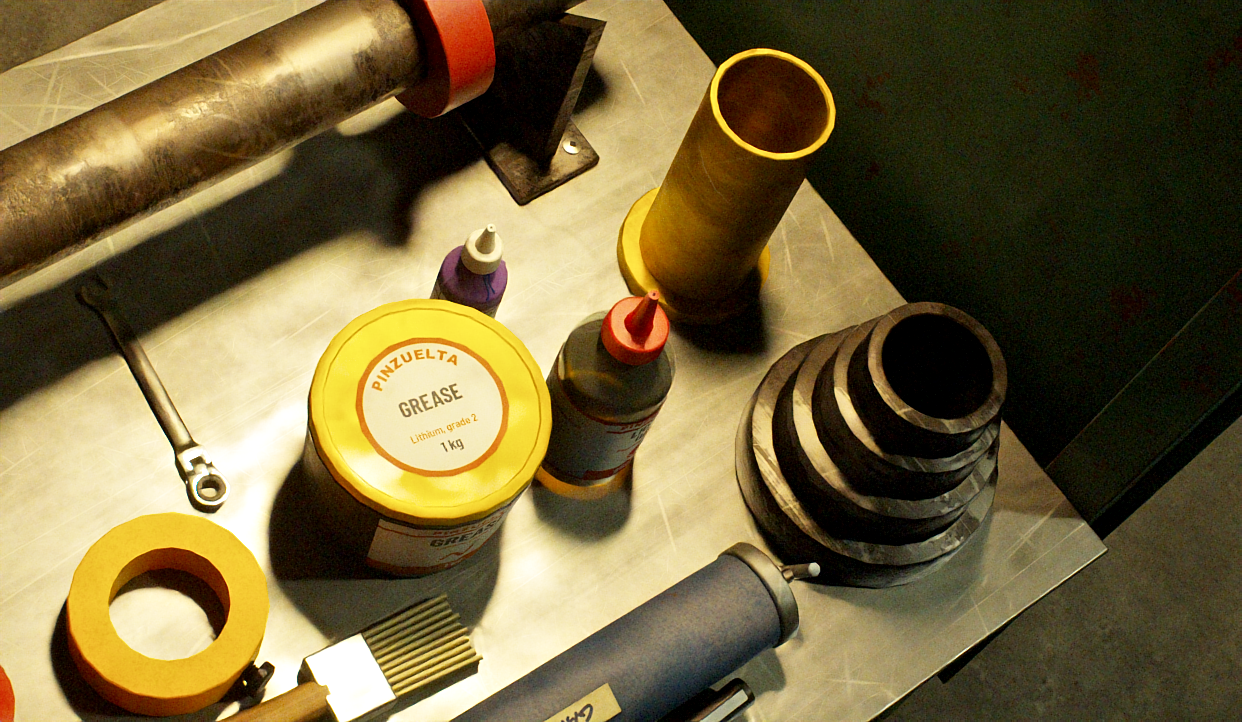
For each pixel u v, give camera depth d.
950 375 1.256
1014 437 1.355
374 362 1.169
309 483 1.202
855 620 1.277
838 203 1.448
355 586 1.218
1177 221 1.204
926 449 1.203
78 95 1.314
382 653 1.192
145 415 1.235
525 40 1.300
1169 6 1.136
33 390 1.226
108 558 1.163
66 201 1.104
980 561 1.312
